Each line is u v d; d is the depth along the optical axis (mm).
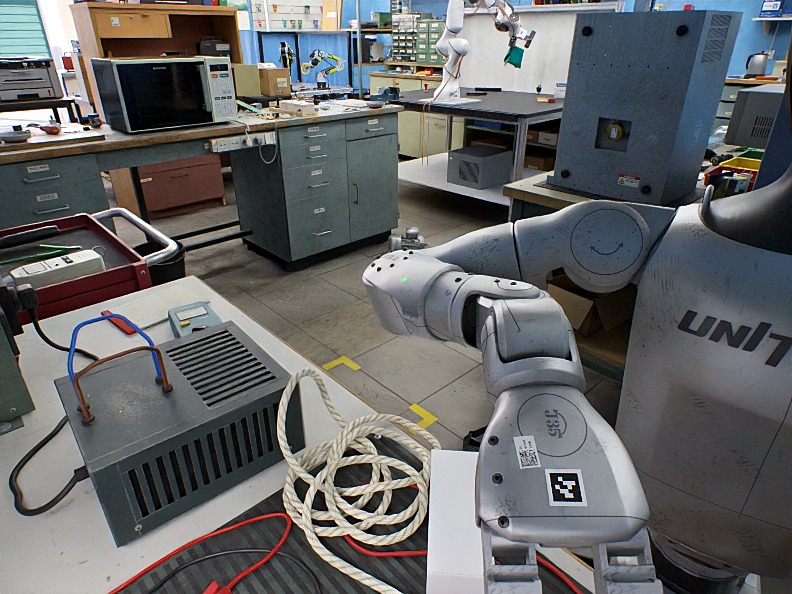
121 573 461
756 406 360
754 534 413
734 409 370
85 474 510
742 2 5100
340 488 530
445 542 433
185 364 570
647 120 1418
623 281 411
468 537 437
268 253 3261
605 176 1554
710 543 440
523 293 362
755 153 1989
